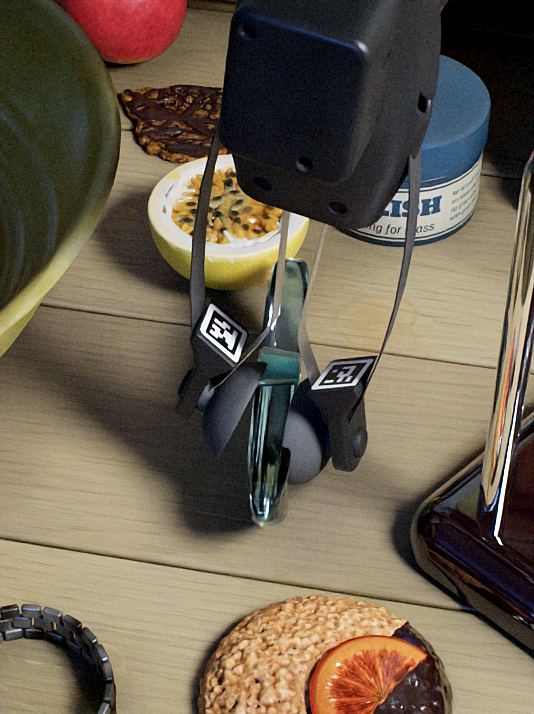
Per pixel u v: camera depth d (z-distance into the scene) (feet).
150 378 2.390
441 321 2.478
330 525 2.206
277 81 1.593
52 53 2.249
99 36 2.794
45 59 2.267
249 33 1.571
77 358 2.417
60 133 2.237
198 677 2.036
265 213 2.467
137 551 2.172
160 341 2.443
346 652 1.974
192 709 2.004
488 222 2.637
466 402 2.363
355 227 1.838
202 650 2.064
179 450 2.295
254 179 1.830
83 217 1.961
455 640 2.078
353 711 1.925
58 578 2.140
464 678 2.039
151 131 2.757
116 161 2.040
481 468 2.173
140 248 2.585
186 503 2.229
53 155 2.249
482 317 2.485
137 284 2.528
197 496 2.238
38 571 2.147
